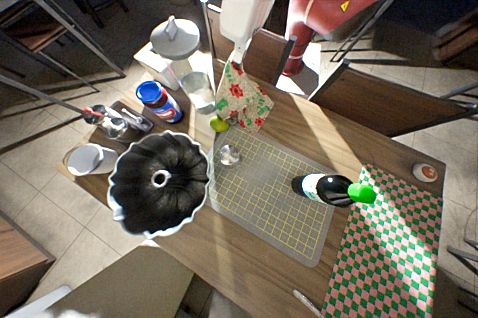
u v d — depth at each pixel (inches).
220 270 12.46
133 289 15.57
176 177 12.18
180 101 17.84
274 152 15.70
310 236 13.20
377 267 12.52
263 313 11.58
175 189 12.96
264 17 8.62
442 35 59.66
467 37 50.56
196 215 13.81
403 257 12.75
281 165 15.26
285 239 13.12
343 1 13.72
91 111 13.94
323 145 16.08
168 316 14.97
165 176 11.16
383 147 16.02
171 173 11.79
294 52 24.46
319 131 16.61
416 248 12.91
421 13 65.73
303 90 27.31
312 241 13.07
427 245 12.89
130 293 15.07
